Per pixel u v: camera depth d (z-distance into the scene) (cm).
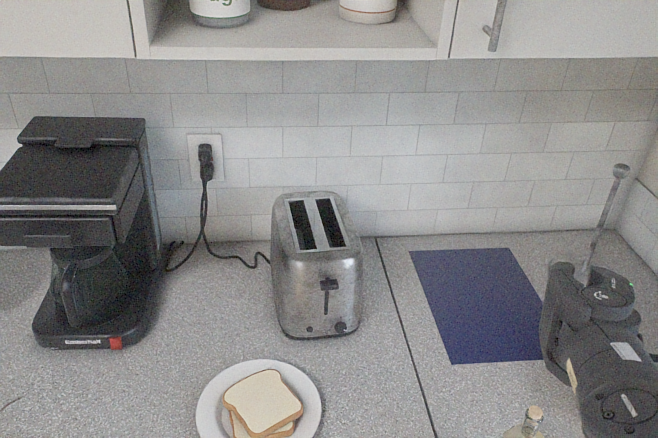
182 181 128.9
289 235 110.6
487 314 122.4
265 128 123.9
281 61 116.1
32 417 98.2
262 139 125.3
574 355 49.4
